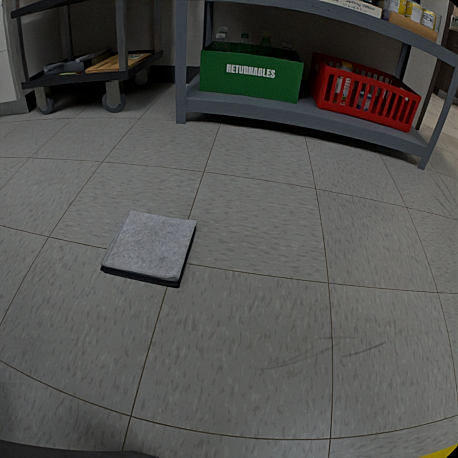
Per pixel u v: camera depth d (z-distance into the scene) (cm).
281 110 87.8
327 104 89.9
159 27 104.1
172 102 111.8
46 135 92.0
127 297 49.0
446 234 65.1
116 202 66.4
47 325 43.0
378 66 105.0
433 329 44.5
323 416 34.9
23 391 33.4
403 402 34.7
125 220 60.0
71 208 64.3
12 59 86.0
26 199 66.1
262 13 99.7
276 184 74.4
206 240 59.6
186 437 32.7
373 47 98.9
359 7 64.3
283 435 33.1
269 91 91.5
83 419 32.5
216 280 52.8
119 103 99.7
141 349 42.3
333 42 102.9
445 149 111.2
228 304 49.4
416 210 71.6
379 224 66.0
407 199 75.0
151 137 89.3
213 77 90.9
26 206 64.2
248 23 104.4
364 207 70.4
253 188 72.6
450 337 42.6
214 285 52.0
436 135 78.5
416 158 96.4
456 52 176.5
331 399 36.9
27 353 38.4
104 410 34.2
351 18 60.1
